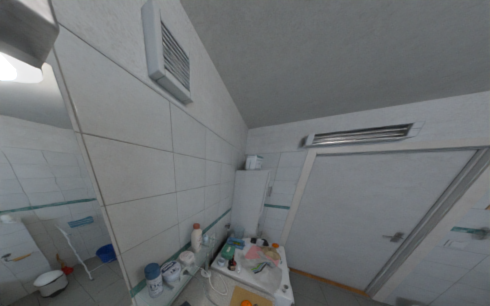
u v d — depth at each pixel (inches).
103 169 10.54
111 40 9.60
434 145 33.31
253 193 47.44
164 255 20.09
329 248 56.00
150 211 15.82
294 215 55.62
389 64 21.64
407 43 18.15
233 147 40.23
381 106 35.01
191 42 16.59
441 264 39.41
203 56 19.24
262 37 17.54
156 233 17.53
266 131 51.32
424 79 24.96
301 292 53.84
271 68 22.71
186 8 14.52
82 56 8.26
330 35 17.20
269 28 16.44
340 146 42.32
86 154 9.41
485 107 28.91
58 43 7.34
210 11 14.77
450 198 35.58
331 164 46.92
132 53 10.98
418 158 37.16
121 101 10.70
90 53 8.55
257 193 46.69
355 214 48.06
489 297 36.89
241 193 49.83
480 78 24.55
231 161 41.27
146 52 11.79
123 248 13.58
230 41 18.12
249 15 15.11
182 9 14.43
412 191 39.64
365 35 17.16
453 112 30.94
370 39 17.66
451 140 31.91
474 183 32.22
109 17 9.25
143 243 15.86
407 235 43.15
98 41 9.00
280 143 50.28
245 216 52.21
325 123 42.34
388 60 20.88
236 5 14.22
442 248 38.30
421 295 43.88
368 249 49.46
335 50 19.28
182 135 18.18
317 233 56.46
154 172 15.17
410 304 46.09
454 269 38.45
